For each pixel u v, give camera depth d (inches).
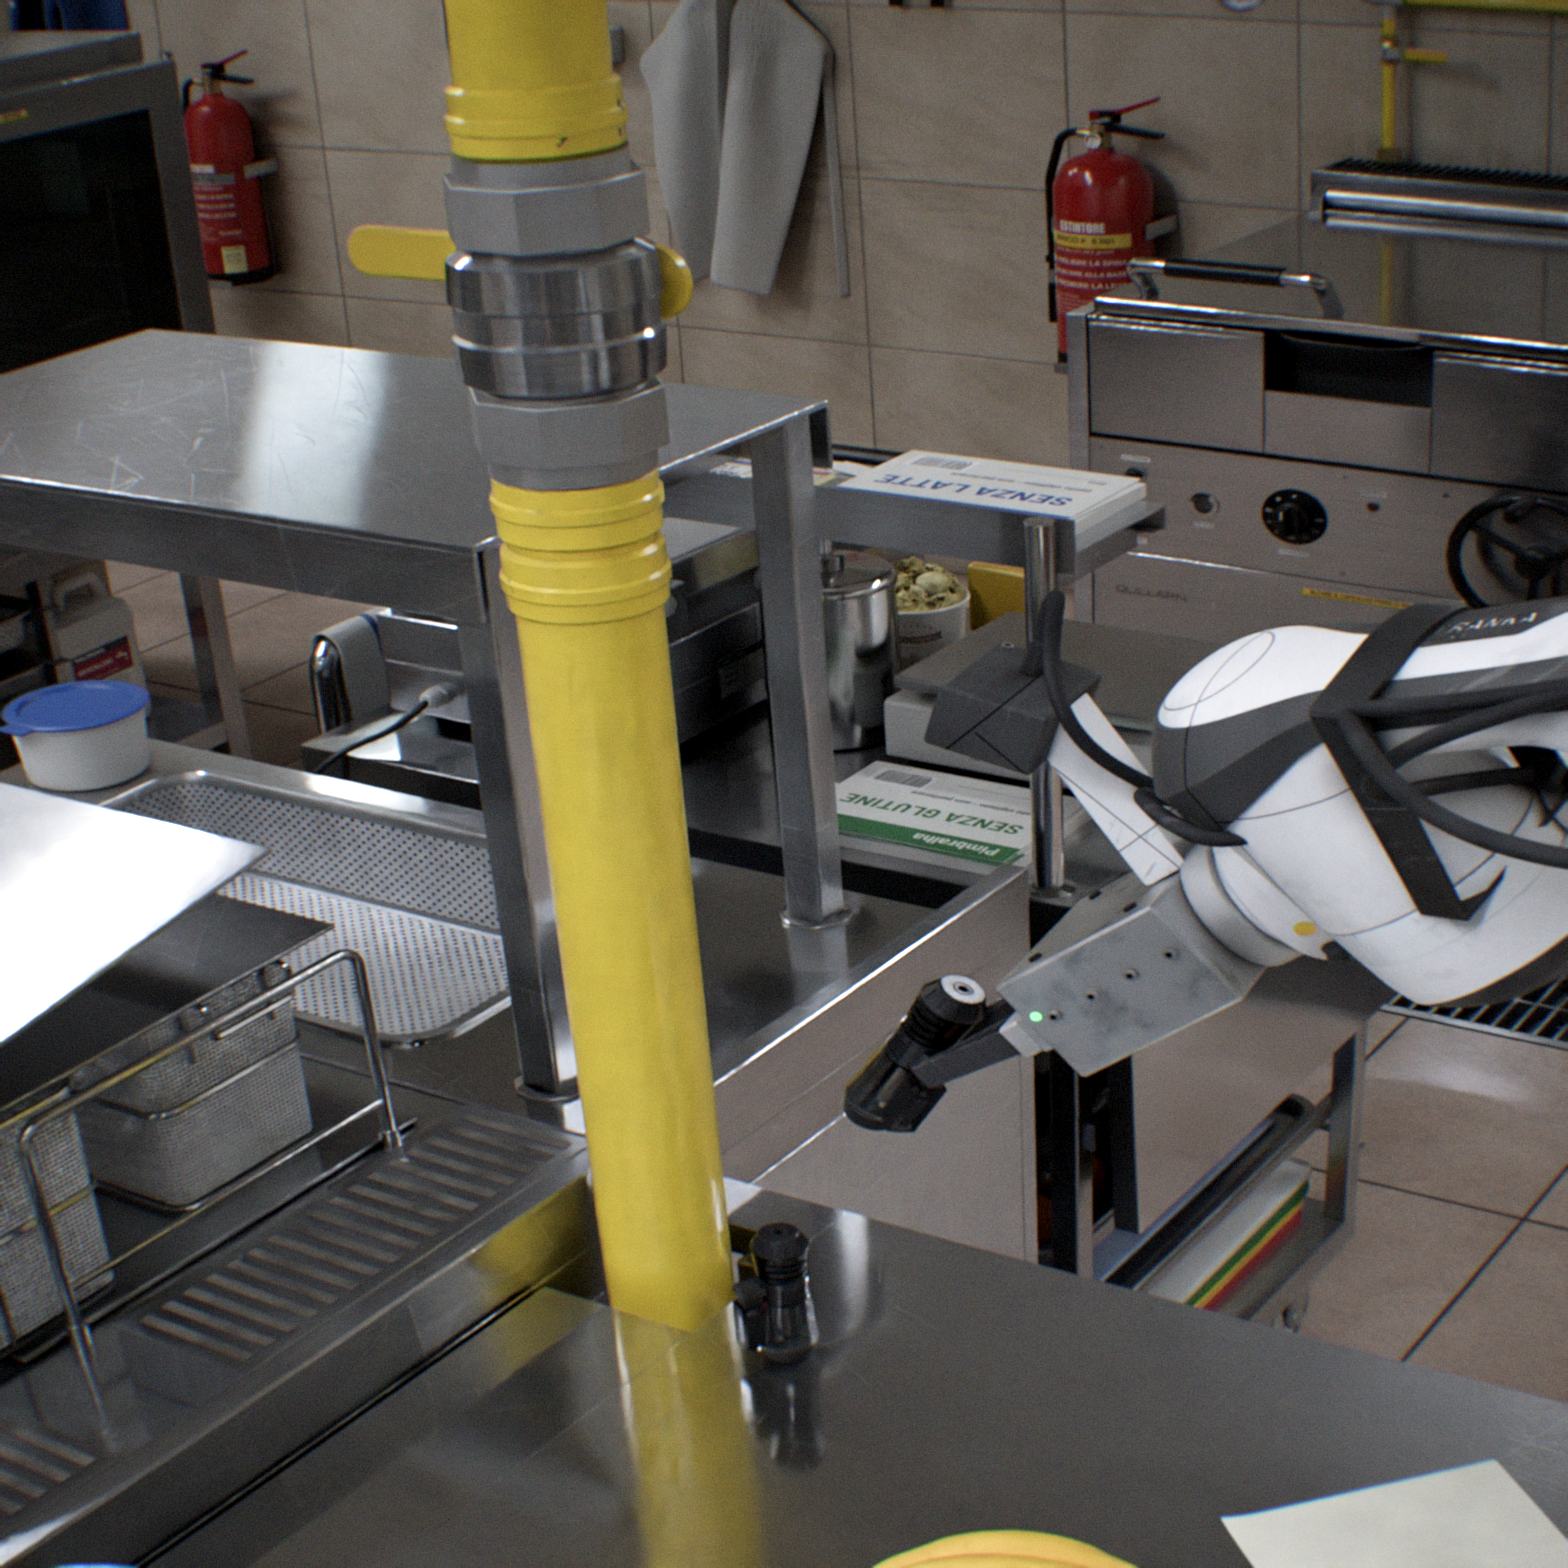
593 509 52.39
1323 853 37.95
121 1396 59.36
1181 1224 101.23
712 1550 53.66
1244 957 44.31
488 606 64.10
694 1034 59.41
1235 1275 105.56
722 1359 59.90
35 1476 53.84
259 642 198.58
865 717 93.34
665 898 57.31
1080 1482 55.12
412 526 64.28
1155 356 146.65
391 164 214.79
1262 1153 104.38
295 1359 56.93
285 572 66.36
